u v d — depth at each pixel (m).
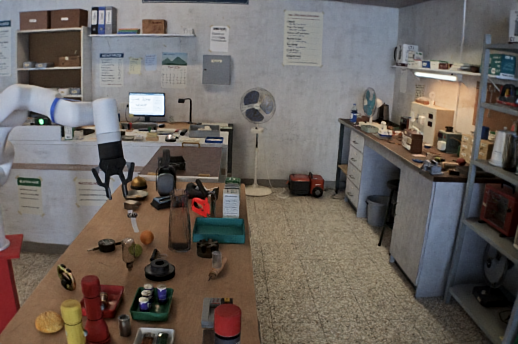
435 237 2.792
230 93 5.140
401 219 3.215
